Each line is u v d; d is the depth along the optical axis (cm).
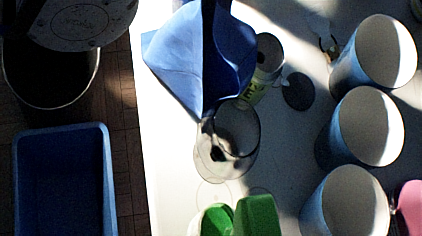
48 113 122.0
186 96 75.6
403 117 80.9
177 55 72.8
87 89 120.0
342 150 68.2
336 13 85.8
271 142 79.0
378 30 74.9
